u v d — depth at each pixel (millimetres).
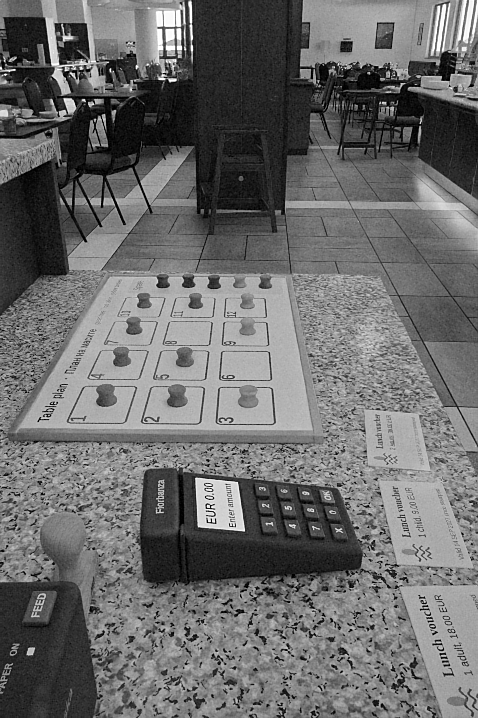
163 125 8660
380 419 665
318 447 619
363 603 445
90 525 517
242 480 509
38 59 14706
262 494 493
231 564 452
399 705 376
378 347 827
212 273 1098
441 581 463
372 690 384
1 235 927
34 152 922
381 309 948
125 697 380
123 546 495
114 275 1057
